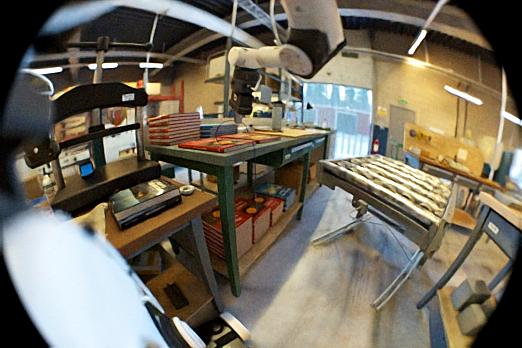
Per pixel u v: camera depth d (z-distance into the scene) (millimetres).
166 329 178
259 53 355
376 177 872
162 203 412
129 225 321
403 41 2461
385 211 673
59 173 283
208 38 4189
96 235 72
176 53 5095
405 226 548
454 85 1895
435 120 2869
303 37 185
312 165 2458
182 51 4913
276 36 253
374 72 3640
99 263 52
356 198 873
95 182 385
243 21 3327
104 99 391
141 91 538
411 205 528
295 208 1580
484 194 239
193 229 509
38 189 396
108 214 348
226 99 1507
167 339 146
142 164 591
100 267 51
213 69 1659
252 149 625
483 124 1482
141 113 595
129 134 2116
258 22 3314
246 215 1002
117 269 80
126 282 86
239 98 507
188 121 797
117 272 77
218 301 709
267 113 6218
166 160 798
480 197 266
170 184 466
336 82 4446
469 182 803
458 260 338
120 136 1968
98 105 375
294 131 1419
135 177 514
